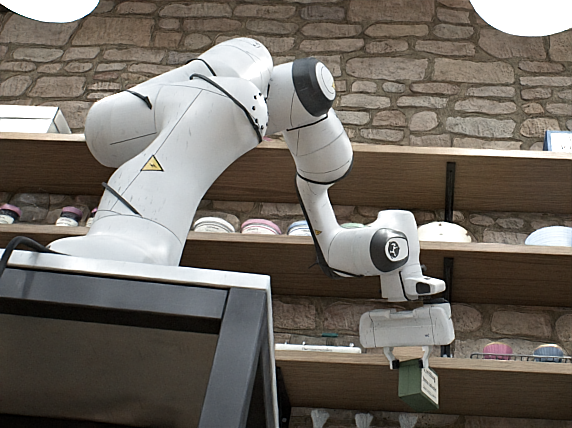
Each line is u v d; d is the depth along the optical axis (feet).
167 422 3.139
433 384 5.444
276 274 6.673
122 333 2.595
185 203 3.175
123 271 2.335
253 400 2.677
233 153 3.392
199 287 2.334
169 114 3.339
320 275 6.646
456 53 9.048
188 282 2.336
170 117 3.324
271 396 2.860
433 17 9.487
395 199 7.442
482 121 8.331
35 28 9.366
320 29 9.326
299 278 6.700
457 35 9.225
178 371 2.786
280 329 6.778
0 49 9.133
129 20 9.486
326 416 6.255
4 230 6.424
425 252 6.305
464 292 6.722
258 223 6.570
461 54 9.040
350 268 5.186
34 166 7.369
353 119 8.348
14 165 7.374
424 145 8.109
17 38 9.284
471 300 6.813
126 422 3.162
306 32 9.298
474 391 5.862
